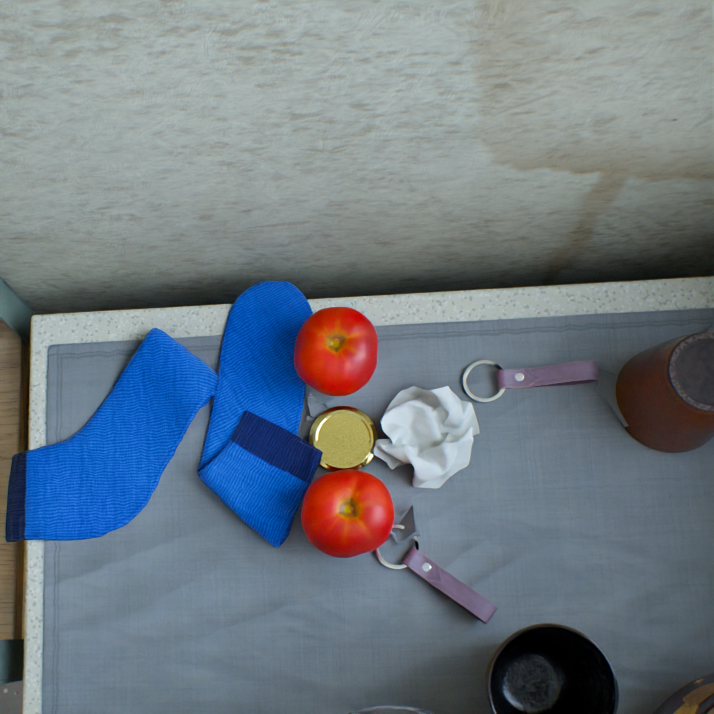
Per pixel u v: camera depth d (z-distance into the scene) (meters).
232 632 0.693
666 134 0.570
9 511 0.739
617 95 0.525
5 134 0.546
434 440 0.702
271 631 0.691
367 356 0.676
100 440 0.730
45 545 0.719
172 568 0.707
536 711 0.656
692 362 0.628
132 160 0.581
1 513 0.780
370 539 0.649
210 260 0.743
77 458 0.728
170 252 0.725
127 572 0.709
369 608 0.688
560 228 0.702
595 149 0.585
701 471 0.688
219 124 0.543
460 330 0.728
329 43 0.470
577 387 0.709
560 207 0.666
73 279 0.774
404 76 0.501
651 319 0.717
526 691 0.660
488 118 0.545
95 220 0.664
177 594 0.703
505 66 0.494
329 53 0.478
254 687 0.684
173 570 0.707
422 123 0.548
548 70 0.499
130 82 0.498
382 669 0.678
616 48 0.482
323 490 0.655
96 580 0.710
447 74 0.500
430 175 0.613
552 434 0.703
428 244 0.725
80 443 0.731
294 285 0.750
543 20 0.457
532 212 0.673
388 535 0.660
